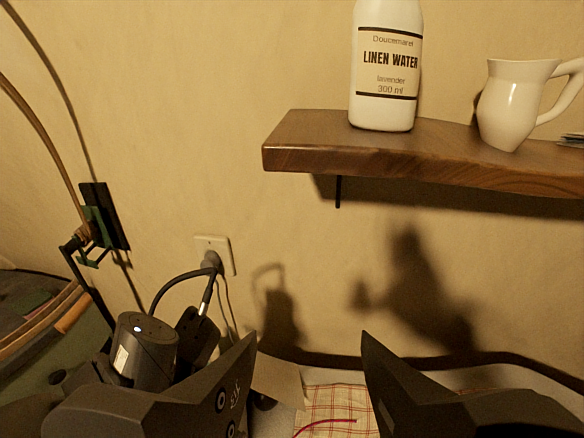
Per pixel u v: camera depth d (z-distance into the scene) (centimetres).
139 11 26.3
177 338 18.9
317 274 44.6
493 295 41.2
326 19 25.3
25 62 31.9
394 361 8.3
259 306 51.9
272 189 37.5
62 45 29.6
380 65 18.3
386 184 34.2
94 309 63.2
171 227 44.9
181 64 29.8
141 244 49.2
